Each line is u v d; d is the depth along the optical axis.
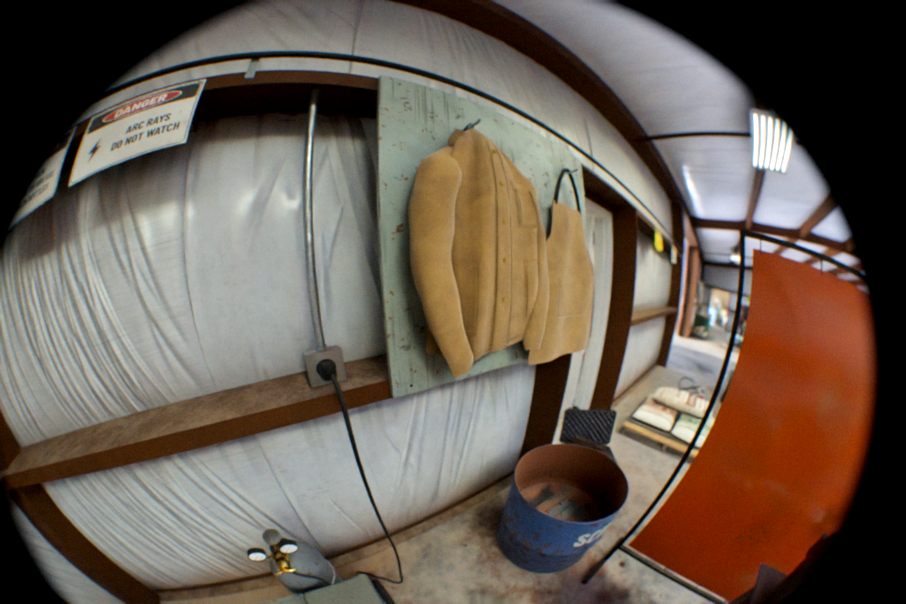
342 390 0.708
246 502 0.822
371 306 0.880
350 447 1.010
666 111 0.805
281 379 0.791
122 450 0.376
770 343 0.368
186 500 0.670
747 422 0.466
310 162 0.498
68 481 0.304
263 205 0.566
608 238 1.663
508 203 0.591
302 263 0.699
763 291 0.353
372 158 0.667
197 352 0.619
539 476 1.443
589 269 1.055
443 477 1.403
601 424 1.926
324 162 0.599
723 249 4.861
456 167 0.504
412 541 1.357
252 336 0.698
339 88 0.405
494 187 0.549
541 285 0.773
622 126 1.246
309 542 1.064
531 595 0.936
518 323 0.798
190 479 0.669
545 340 0.996
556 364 1.411
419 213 0.523
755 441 0.430
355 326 0.878
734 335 0.480
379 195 0.548
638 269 2.134
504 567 1.139
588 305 1.118
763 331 0.386
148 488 0.568
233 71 0.235
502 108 0.790
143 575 0.516
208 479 0.715
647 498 1.397
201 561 0.737
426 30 0.386
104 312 0.380
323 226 0.689
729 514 0.478
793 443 0.281
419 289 0.587
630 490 1.517
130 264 0.396
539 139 0.716
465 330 0.696
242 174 0.488
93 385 0.398
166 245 0.450
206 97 0.229
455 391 1.221
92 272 0.310
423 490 1.346
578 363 2.220
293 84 0.300
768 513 0.314
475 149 0.516
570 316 1.085
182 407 0.594
